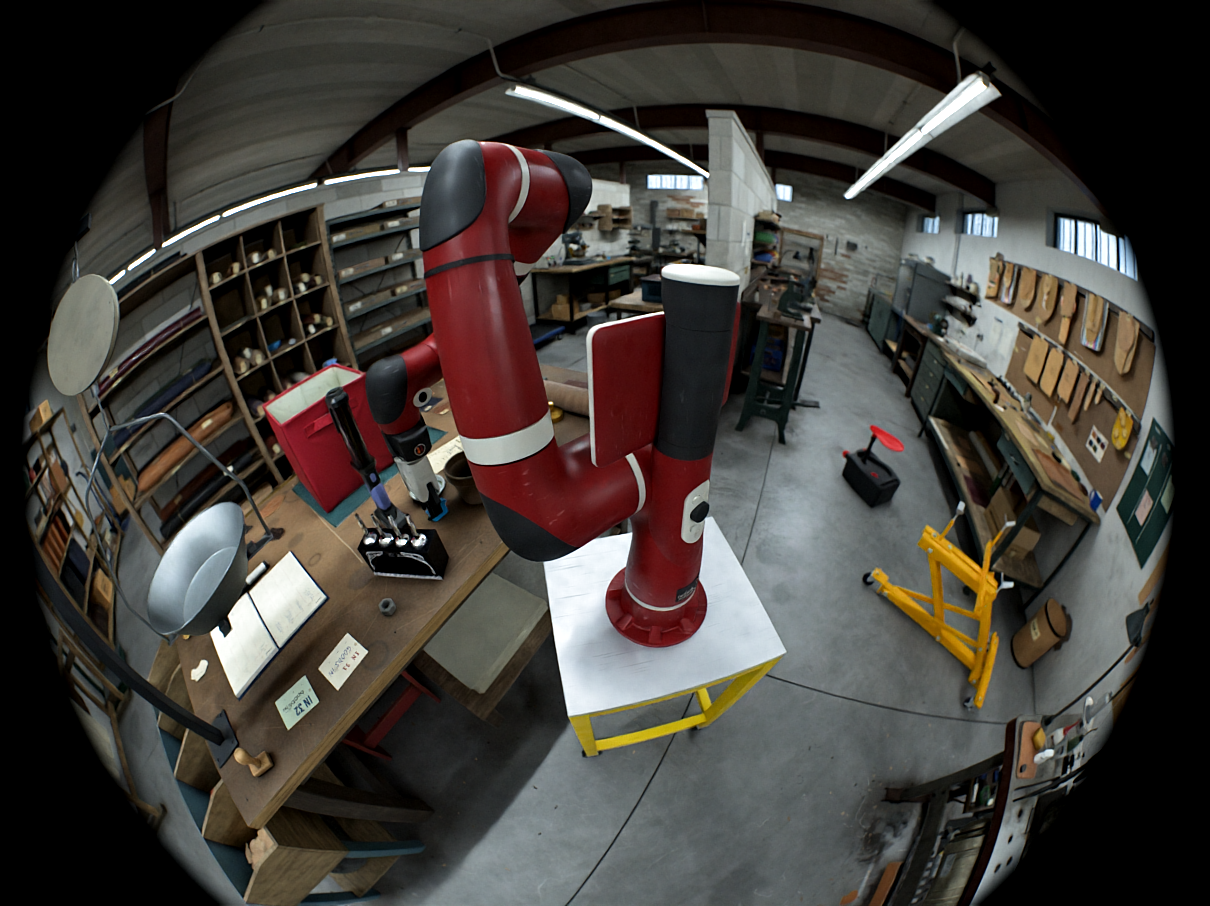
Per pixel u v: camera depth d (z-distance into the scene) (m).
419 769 0.910
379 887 0.444
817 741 0.942
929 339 2.605
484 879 0.591
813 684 1.139
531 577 1.375
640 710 1.151
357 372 0.804
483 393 0.326
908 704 0.935
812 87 1.360
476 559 0.688
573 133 3.248
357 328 2.488
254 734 0.312
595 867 0.668
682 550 0.521
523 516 0.398
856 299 5.883
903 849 0.401
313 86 0.797
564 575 0.762
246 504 1.686
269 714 0.357
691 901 0.520
